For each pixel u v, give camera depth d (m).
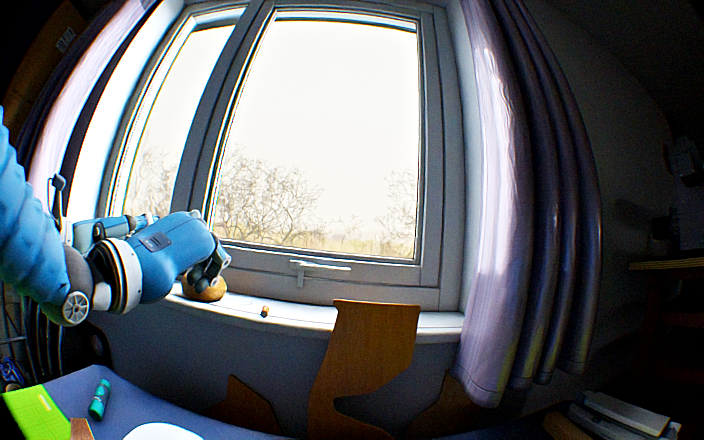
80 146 0.416
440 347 0.447
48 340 0.181
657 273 0.283
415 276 0.620
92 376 0.196
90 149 0.459
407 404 0.424
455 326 0.456
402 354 0.397
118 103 0.540
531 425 0.276
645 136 0.673
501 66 0.366
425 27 0.746
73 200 0.412
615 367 0.479
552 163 0.334
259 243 0.615
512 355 0.283
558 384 0.455
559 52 0.629
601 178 0.557
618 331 0.497
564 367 0.336
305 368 0.419
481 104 0.465
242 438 0.249
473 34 0.488
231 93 0.643
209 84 0.633
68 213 0.392
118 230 0.319
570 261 0.320
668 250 0.601
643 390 0.483
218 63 0.646
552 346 0.313
